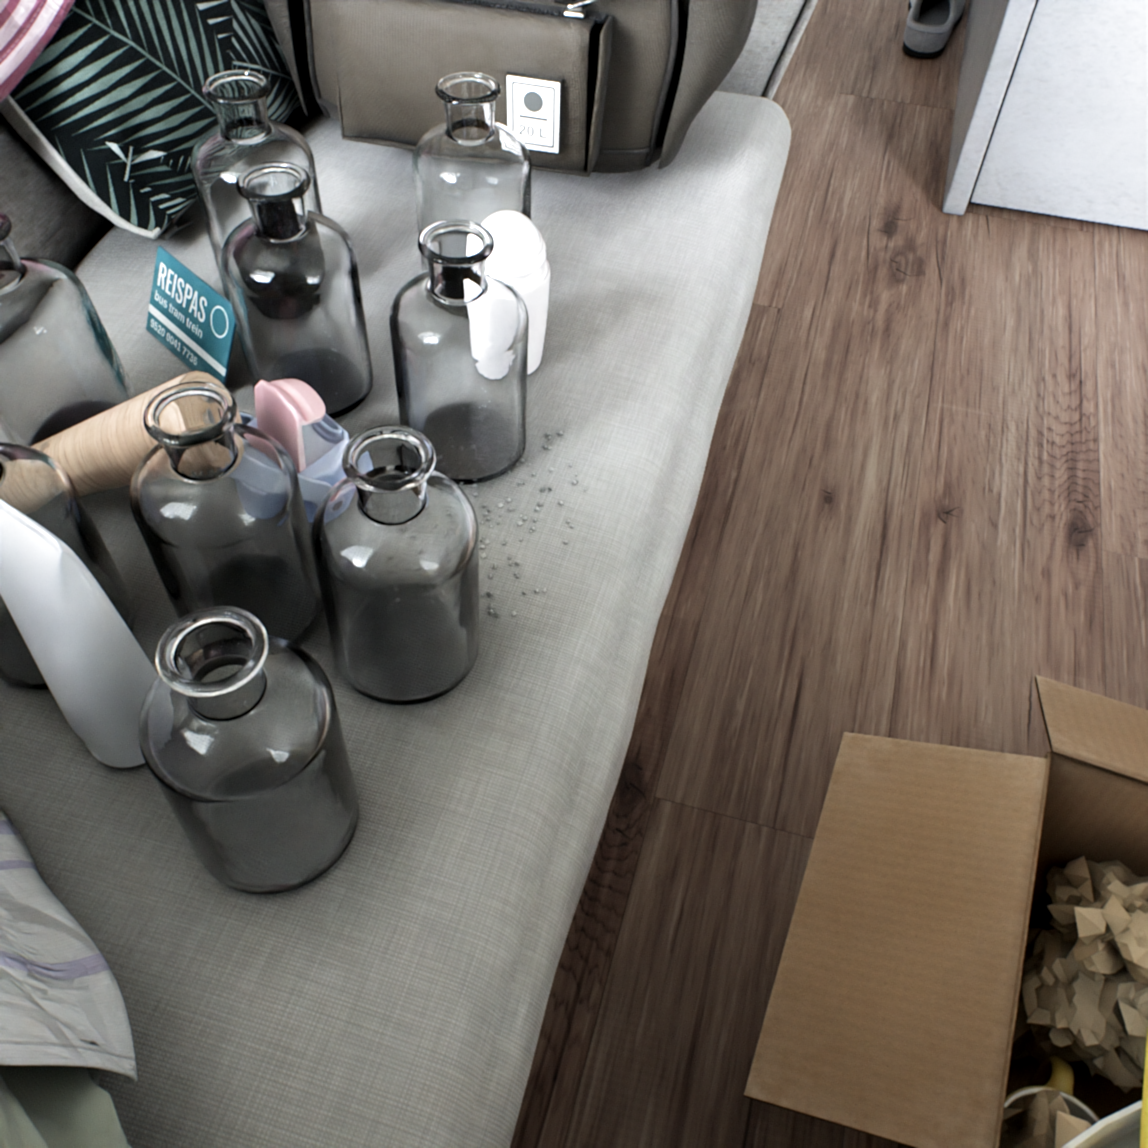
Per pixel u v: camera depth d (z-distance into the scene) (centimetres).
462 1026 42.8
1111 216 147.3
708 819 93.9
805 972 65.9
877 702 101.7
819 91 173.2
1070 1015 73.2
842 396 128.3
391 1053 41.7
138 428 49.8
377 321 68.5
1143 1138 30.0
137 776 48.1
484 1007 43.6
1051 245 148.0
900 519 116.2
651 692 102.0
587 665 53.5
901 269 144.1
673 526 61.9
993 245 147.8
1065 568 112.3
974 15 175.4
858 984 64.4
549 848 48.8
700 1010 83.9
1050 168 144.7
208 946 43.5
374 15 68.9
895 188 156.2
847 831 71.6
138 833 46.4
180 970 42.9
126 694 44.0
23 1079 30.2
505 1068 43.5
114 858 45.7
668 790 95.6
